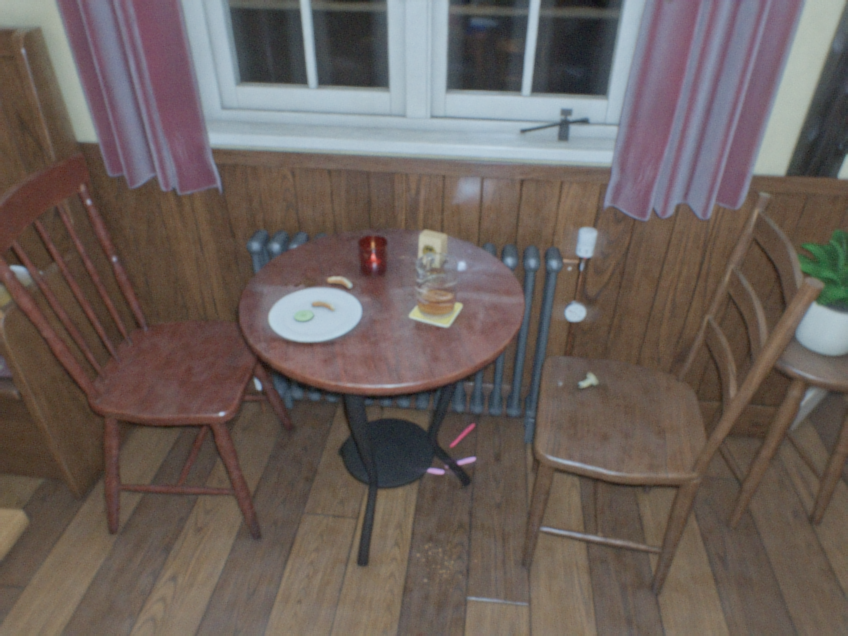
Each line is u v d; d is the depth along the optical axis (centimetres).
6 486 191.1
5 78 163.1
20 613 158.4
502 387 210.0
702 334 155.4
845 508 187.1
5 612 158.6
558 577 167.8
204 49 164.5
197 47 164.4
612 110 164.0
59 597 162.0
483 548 174.9
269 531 178.8
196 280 199.7
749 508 186.8
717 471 198.4
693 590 165.1
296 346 129.0
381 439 179.6
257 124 172.5
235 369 166.8
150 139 158.6
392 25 158.0
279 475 195.5
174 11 144.6
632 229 173.6
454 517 183.3
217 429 159.5
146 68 145.6
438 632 155.3
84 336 183.0
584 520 182.8
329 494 189.7
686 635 155.2
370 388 119.4
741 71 134.8
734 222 168.7
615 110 163.9
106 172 180.8
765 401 202.5
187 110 155.3
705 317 153.3
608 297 186.6
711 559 172.7
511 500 188.4
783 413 158.3
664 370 199.8
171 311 208.1
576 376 165.8
